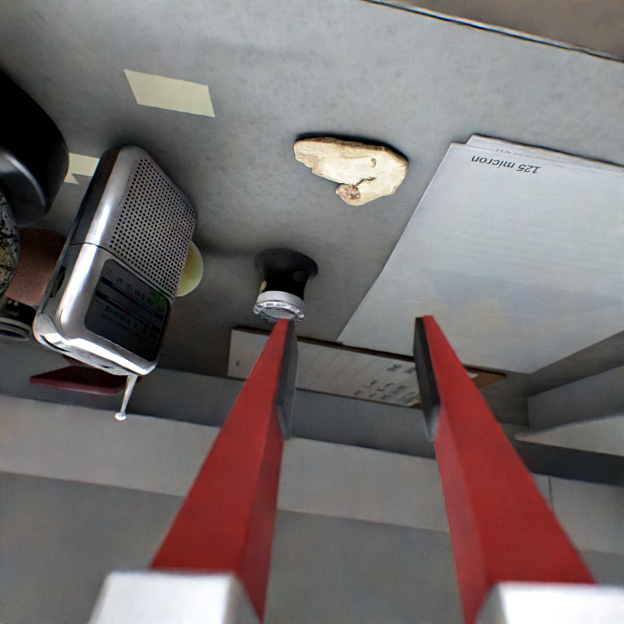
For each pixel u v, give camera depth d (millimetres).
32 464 599
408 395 652
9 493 612
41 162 228
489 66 179
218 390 711
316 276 360
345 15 168
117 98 218
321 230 300
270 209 285
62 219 329
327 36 176
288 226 300
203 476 87
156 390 696
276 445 107
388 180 239
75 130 242
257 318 460
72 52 197
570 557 69
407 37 172
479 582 73
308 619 607
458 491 86
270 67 192
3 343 689
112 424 634
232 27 178
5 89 210
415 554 660
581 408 497
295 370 129
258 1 167
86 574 589
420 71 185
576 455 759
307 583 624
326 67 188
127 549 607
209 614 64
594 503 694
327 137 222
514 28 166
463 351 463
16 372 676
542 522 74
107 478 606
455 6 166
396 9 164
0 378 669
